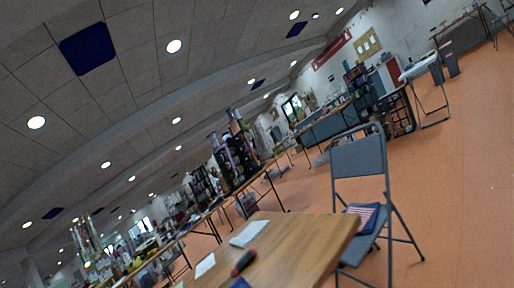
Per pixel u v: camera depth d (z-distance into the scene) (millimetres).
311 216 576
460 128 1561
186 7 2124
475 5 2704
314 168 4287
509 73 1397
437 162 1482
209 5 2385
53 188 2075
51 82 1198
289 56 5991
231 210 6017
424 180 1442
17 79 771
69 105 1651
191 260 3698
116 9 1378
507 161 799
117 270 1748
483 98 1564
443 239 873
